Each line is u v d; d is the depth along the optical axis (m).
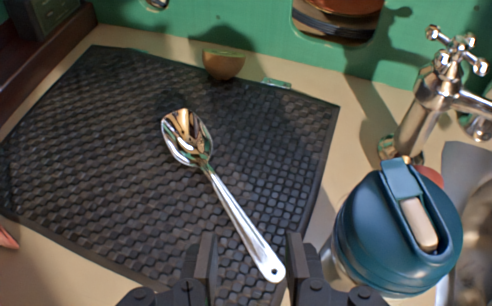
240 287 0.317
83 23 0.539
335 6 0.533
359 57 0.471
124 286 0.317
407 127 0.367
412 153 0.386
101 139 0.420
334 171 0.400
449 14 0.376
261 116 0.444
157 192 0.377
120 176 0.388
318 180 0.388
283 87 0.474
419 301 0.308
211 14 0.498
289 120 0.441
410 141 0.373
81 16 0.529
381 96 0.476
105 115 0.443
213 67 0.452
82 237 0.342
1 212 0.355
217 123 0.437
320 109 0.453
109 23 0.572
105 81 0.483
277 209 0.366
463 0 0.356
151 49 0.532
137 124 0.434
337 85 0.487
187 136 0.411
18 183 0.379
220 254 0.336
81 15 0.528
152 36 0.553
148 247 0.339
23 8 0.431
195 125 0.410
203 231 0.350
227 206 0.357
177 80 0.483
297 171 0.395
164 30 0.549
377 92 0.481
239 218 0.349
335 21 0.519
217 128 0.432
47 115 0.444
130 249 0.337
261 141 0.420
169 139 0.398
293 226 0.355
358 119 0.449
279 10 0.458
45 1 0.460
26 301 0.302
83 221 0.353
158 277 0.321
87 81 0.483
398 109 0.462
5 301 0.299
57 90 0.473
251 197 0.375
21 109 0.455
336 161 0.408
